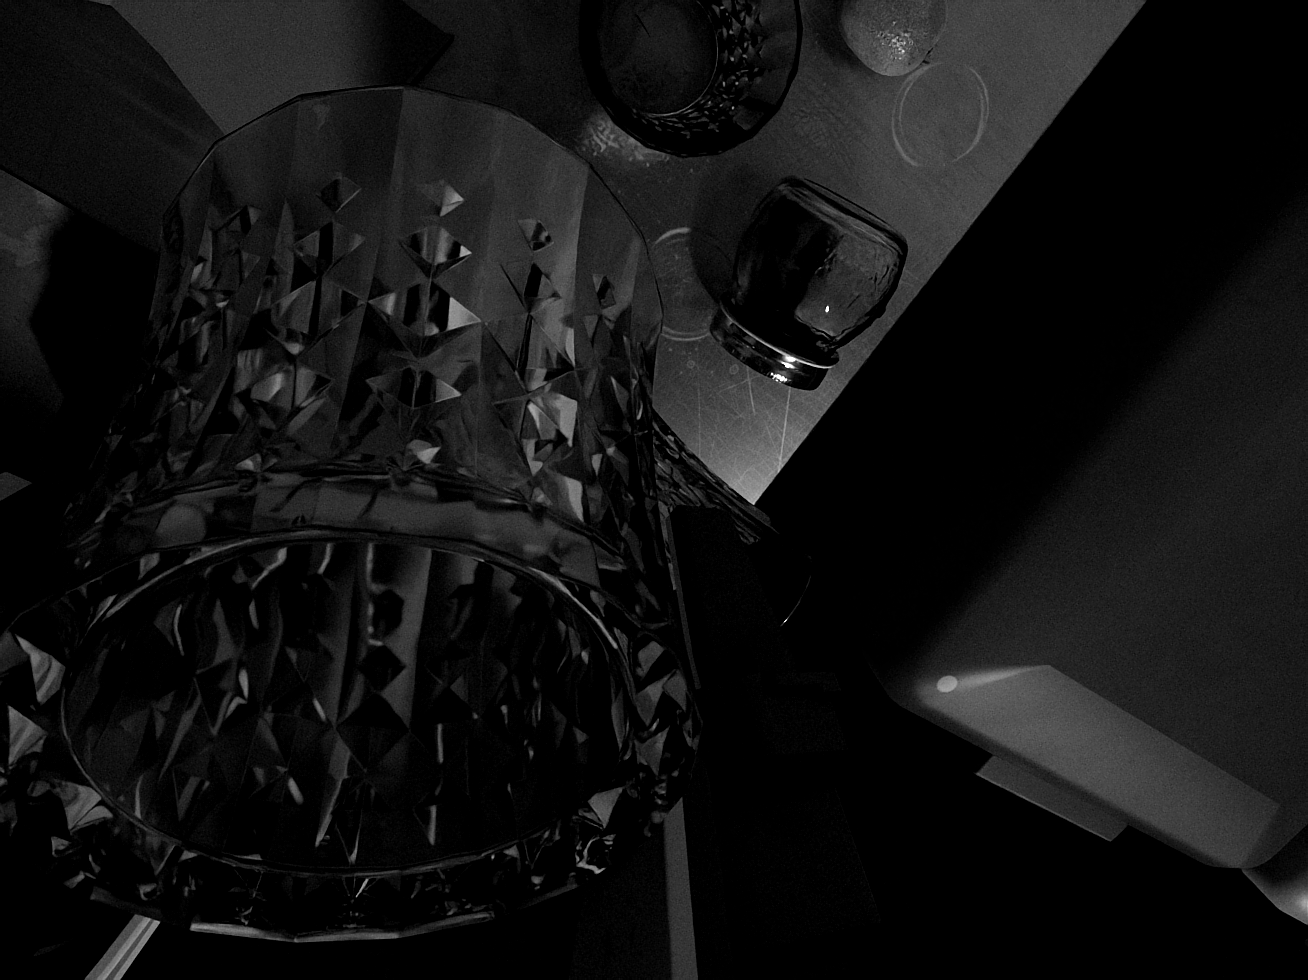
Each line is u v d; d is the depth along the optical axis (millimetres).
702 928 87
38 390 1202
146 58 372
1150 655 584
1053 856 2038
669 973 81
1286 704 631
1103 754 625
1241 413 519
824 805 221
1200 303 506
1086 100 1037
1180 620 576
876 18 386
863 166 450
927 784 1857
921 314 810
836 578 1591
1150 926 2231
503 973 1849
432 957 1791
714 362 479
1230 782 657
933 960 2115
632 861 102
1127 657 580
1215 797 666
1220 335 503
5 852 392
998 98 449
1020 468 554
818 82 429
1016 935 2137
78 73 370
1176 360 510
